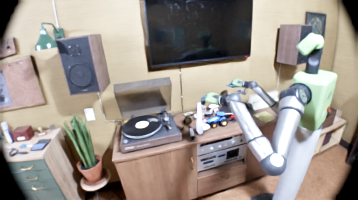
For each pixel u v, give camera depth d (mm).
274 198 1170
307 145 880
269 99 1242
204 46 1389
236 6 1340
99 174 1290
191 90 1578
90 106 1373
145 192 1252
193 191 1396
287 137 605
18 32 1024
